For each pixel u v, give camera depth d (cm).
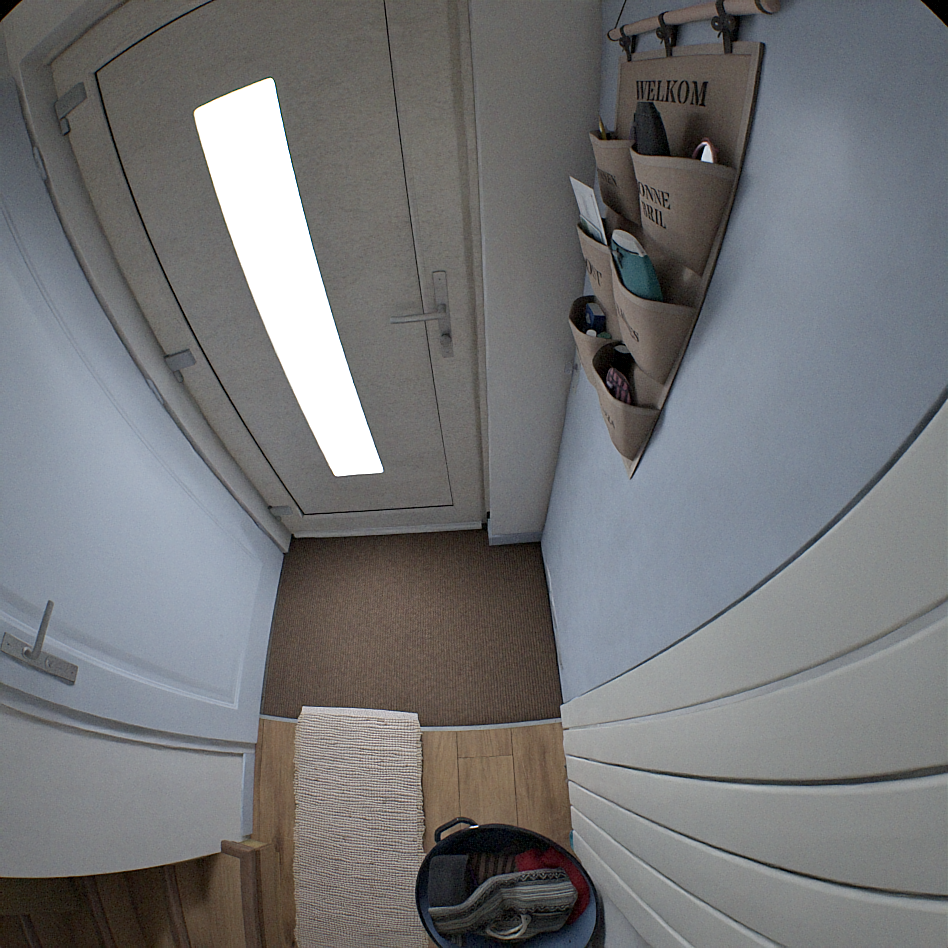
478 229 71.8
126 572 72.5
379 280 83.0
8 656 31.8
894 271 11.0
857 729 10.4
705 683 27.0
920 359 10.9
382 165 60.3
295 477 141.6
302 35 33.4
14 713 29.3
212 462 115.6
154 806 57.1
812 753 13.1
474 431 124.7
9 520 38.2
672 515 47.8
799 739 14.6
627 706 45.4
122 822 44.0
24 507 42.4
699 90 20.3
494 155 52.9
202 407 107.7
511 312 81.4
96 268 55.1
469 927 58.5
